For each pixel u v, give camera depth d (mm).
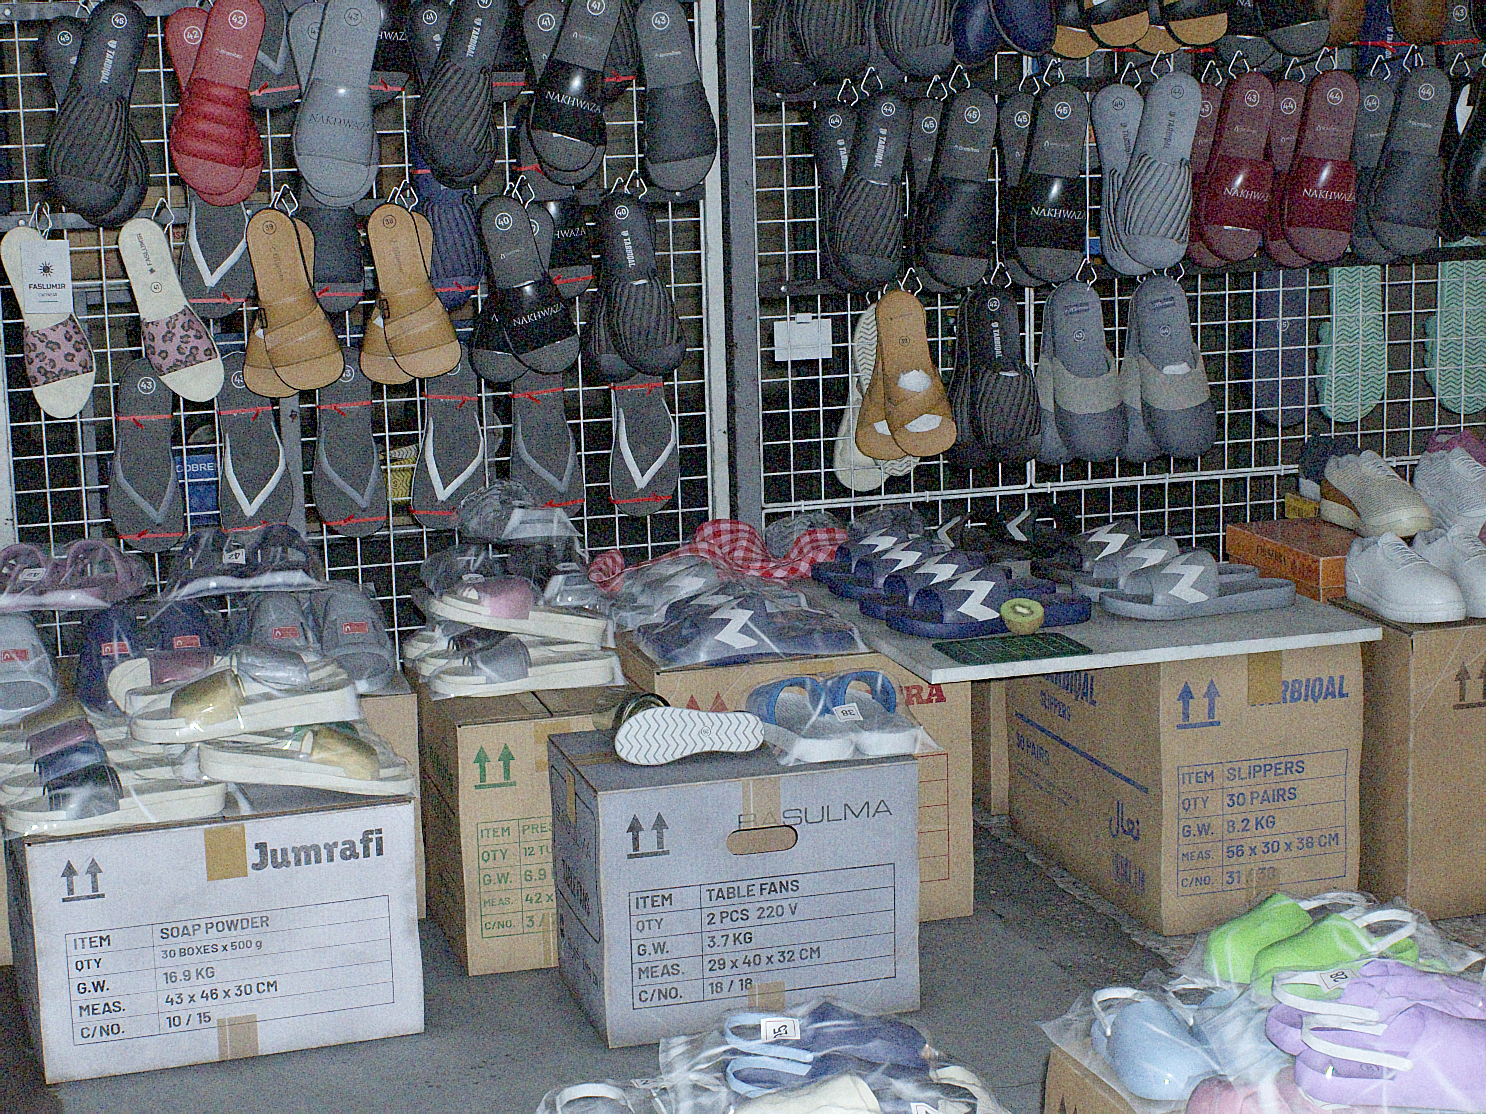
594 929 3360
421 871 3850
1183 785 3671
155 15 4043
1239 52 4381
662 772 3361
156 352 3978
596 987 3375
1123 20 4241
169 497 4116
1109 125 4339
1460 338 4742
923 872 3779
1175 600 3733
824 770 3358
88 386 3988
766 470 7696
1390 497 3966
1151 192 4201
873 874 3401
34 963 3272
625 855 3309
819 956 3400
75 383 3988
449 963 3674
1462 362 4747
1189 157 4245
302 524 4230
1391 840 3746
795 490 7351
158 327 3955
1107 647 3589
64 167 3855
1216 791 3684
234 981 3327
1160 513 6394
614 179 9018
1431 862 3719
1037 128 4248
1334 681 3706
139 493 4137
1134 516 6364
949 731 3755
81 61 3869
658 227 9086
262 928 3327
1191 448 4422
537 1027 3428
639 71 8981
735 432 4391
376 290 7611
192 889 3292
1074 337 4389
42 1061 3286
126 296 5347
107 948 3271
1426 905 3728
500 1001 3524
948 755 3760
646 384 4320
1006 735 4272
